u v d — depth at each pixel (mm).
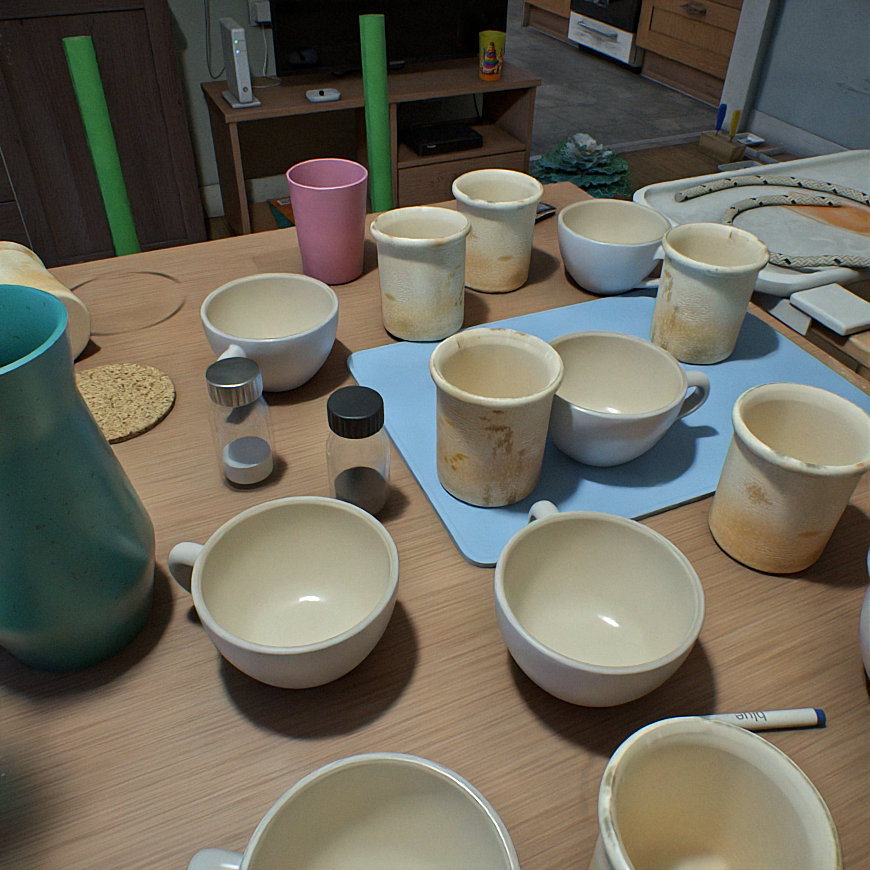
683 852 345
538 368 511
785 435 499
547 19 4758
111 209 996
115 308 720
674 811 337
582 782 381
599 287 740
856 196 946
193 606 459
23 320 370
